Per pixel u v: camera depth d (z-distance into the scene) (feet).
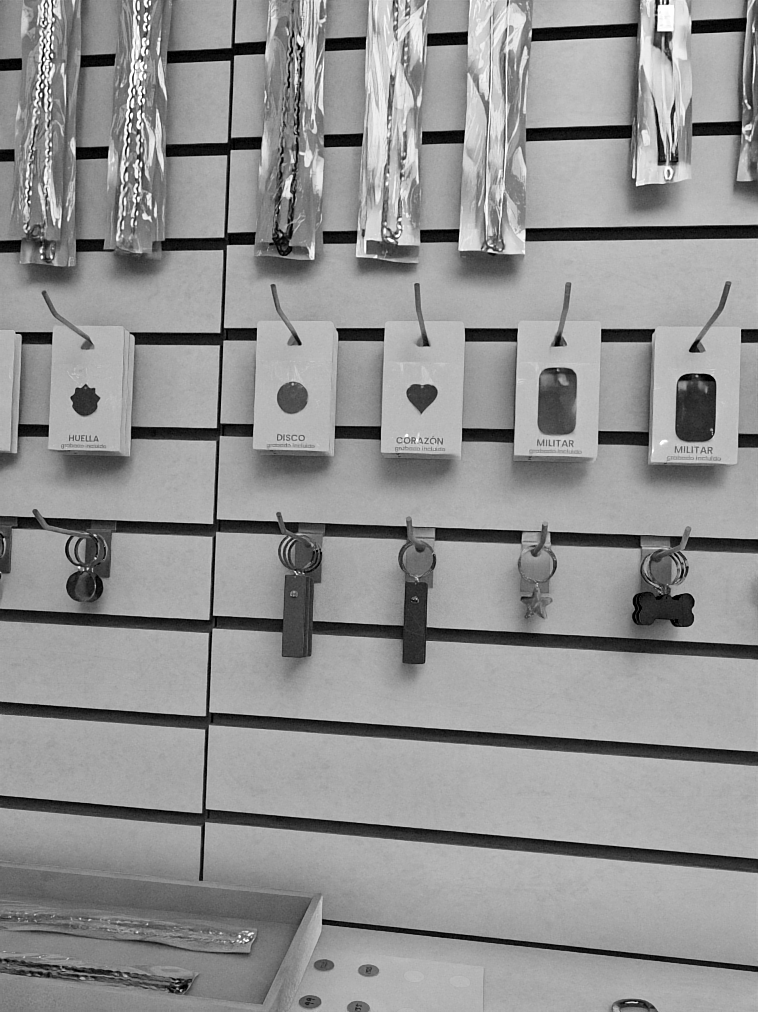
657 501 2.030
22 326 2.282
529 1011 1.774
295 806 2.144
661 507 2.028
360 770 2.122
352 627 2.172
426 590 2.052
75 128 2.202
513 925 2.059
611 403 2.050
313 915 1.967
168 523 2.251
